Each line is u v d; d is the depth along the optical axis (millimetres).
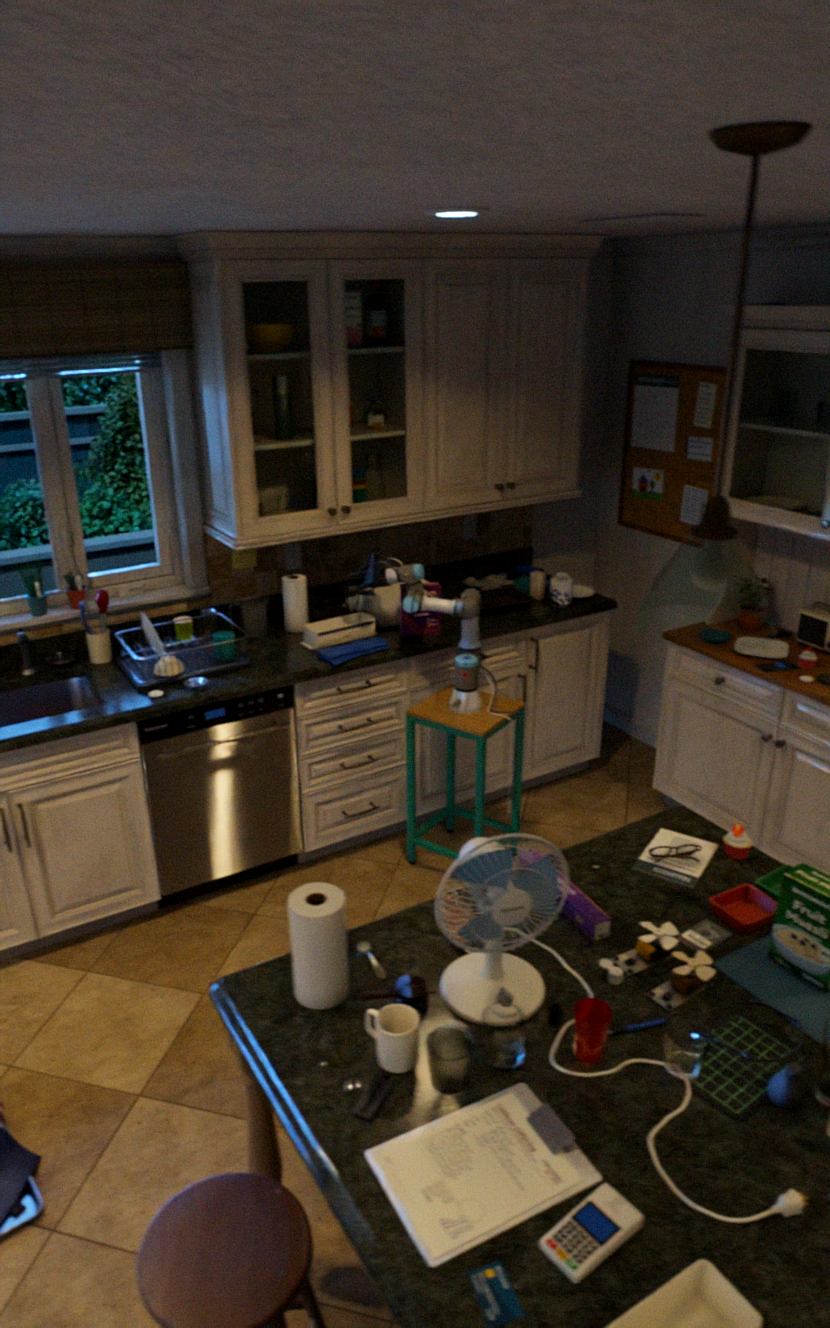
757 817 3715
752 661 3603
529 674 4092
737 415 3568
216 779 3465
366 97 946
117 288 3232
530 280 3752
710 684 3783
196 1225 1704
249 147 1263
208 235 3024
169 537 3790
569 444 4128
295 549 3978
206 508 3735
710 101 997
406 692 3775
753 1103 1605
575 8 650
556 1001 1854
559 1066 1698
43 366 3262
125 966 3322
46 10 627
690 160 1486
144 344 3340
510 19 675
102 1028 3041
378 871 3837
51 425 3405
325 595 4137
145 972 3291
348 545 4123
